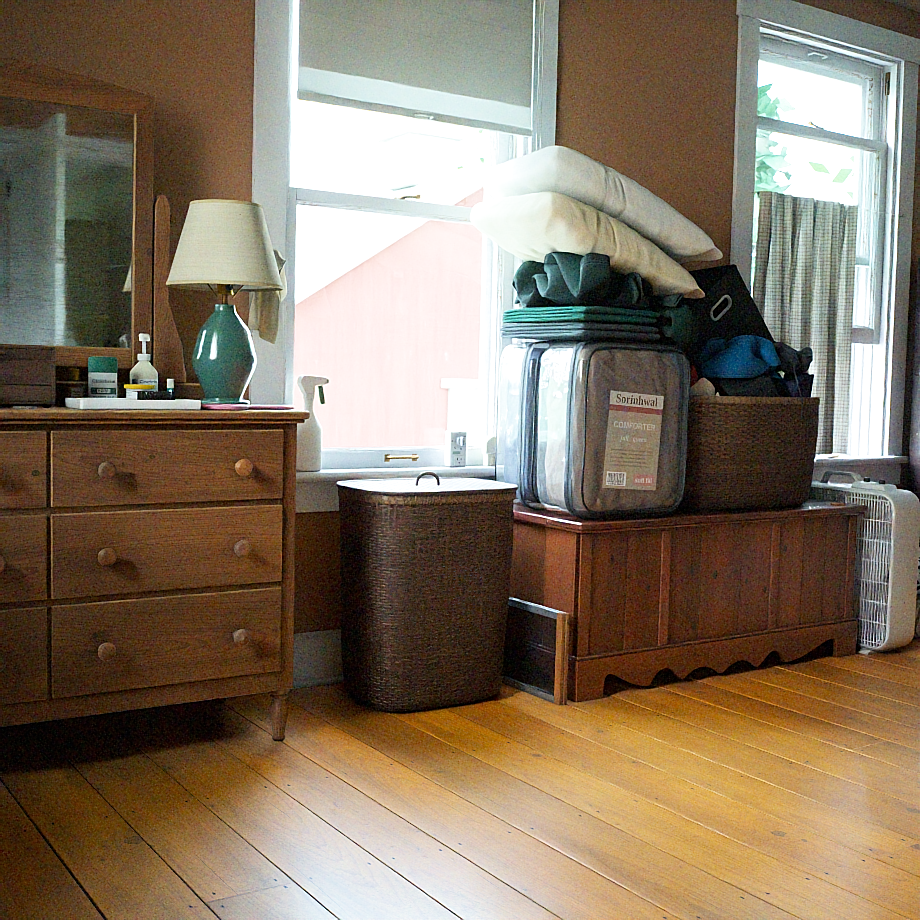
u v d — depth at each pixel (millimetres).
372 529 3063
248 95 3161
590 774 2672
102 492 2550
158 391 2687
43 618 2499
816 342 4435
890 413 4731
